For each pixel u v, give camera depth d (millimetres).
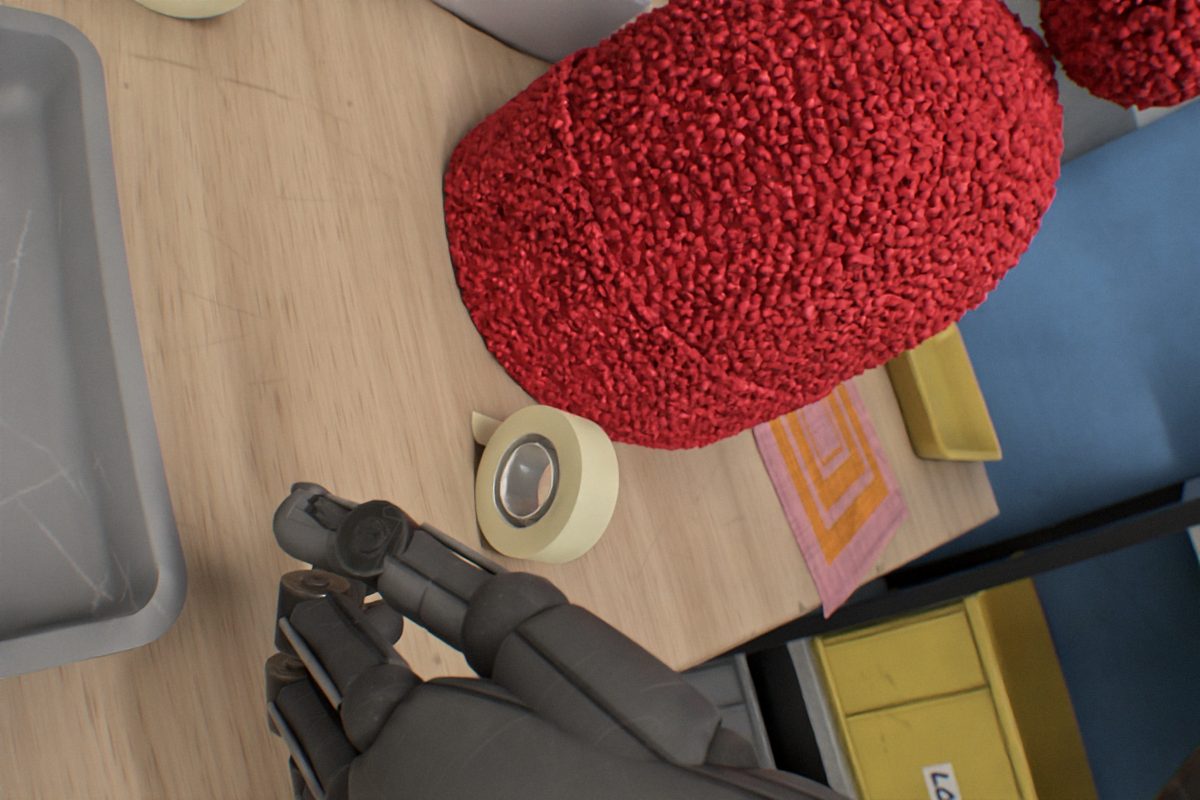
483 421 341
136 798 191
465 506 318
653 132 305
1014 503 1493
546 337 344
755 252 303
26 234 216
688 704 116
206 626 224
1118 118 1289
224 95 295
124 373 202
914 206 293
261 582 243
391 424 305
